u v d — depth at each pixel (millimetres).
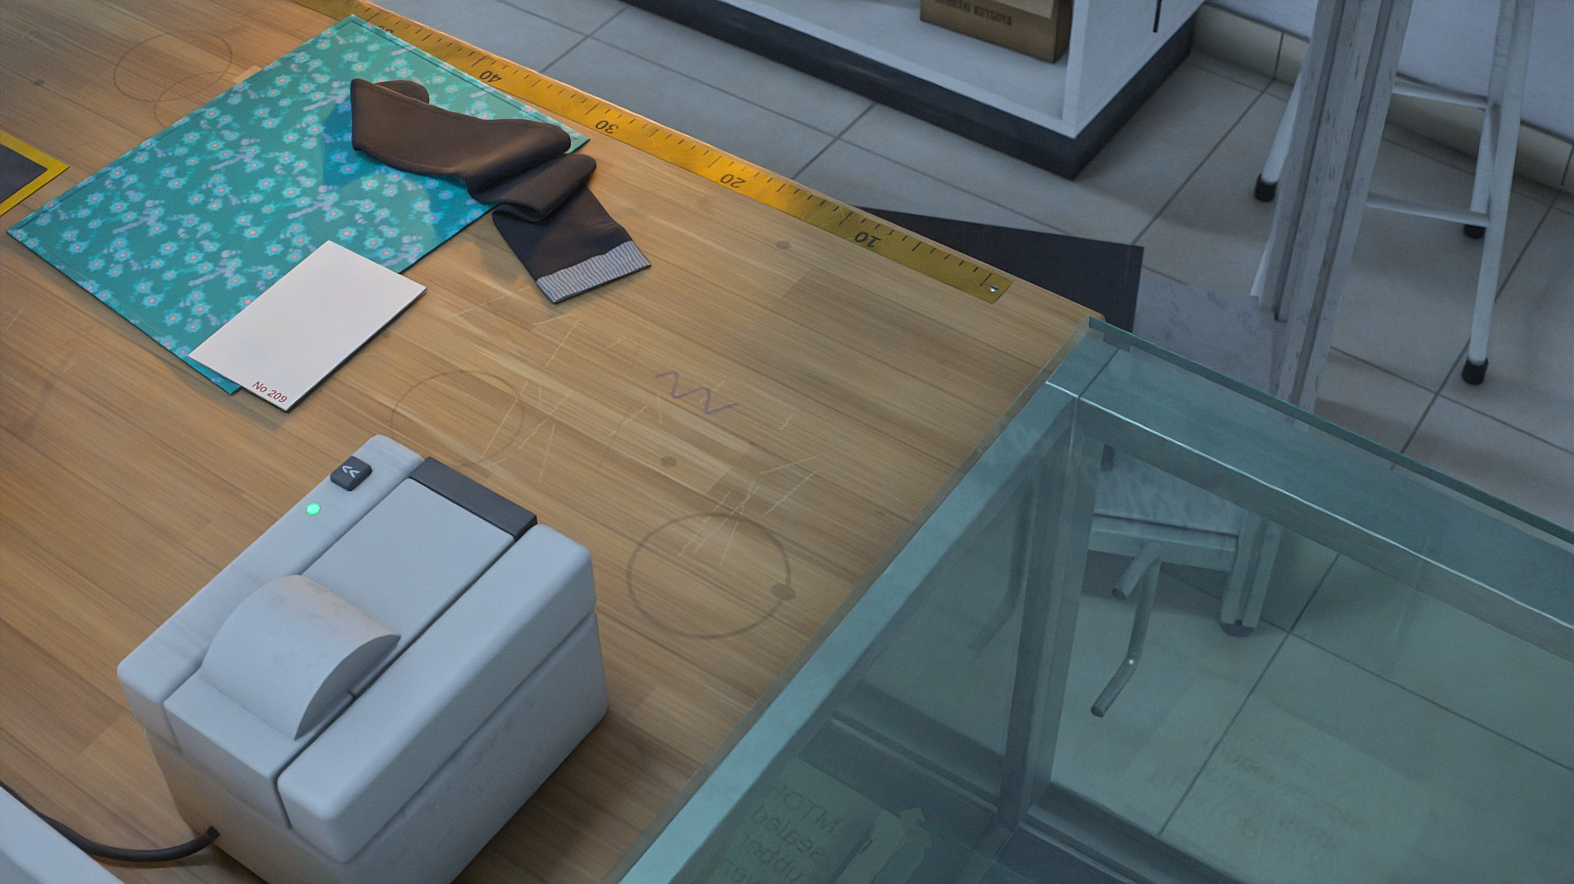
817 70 2825
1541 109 2615
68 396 1089
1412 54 2686
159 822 893
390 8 2975
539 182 1196
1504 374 2411
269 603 802
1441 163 2706
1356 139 1641
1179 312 2268
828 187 2663
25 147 1249
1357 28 1556
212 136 1251
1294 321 1791
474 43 2906
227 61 1313
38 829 715
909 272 1157
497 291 1147
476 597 827
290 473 1047
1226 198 2648
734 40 2887
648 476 1045
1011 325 1125
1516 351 2440
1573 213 2632
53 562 1003
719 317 1130
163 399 1086
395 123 1248
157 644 809
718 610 982
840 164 2698
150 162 1233
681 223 1189
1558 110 2600
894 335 1120
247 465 1051
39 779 908
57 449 1060
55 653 961
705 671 955
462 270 1160
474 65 1304
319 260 1162
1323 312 1775
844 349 1112
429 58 1307
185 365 1105
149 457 1055
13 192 1216
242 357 1104
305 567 841
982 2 2651
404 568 838
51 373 1102
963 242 2199
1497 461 2308
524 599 826
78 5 1366
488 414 1077
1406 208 2274
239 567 838
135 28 1344
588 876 875
